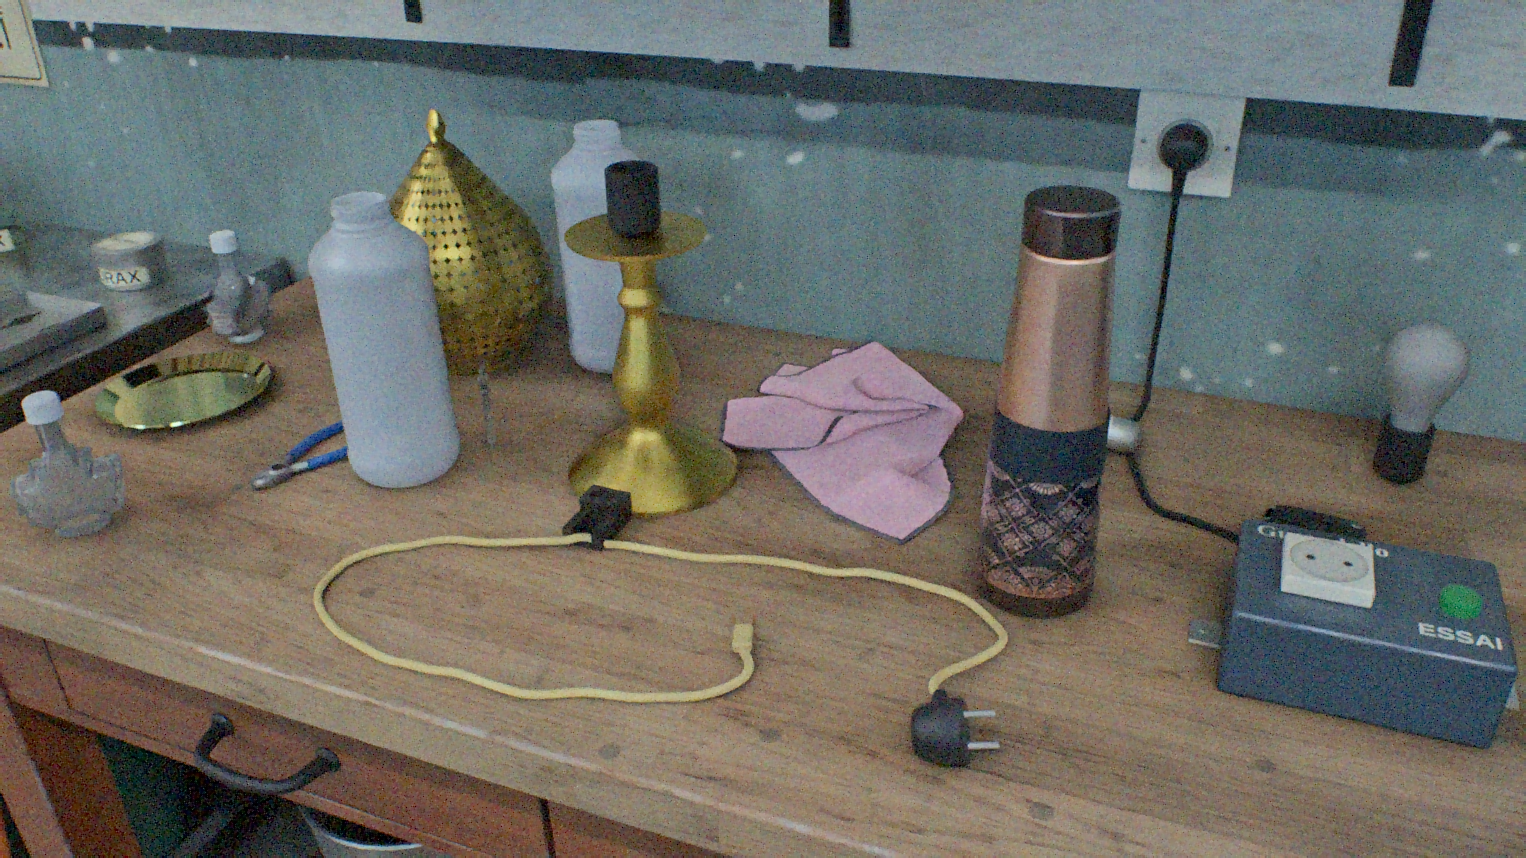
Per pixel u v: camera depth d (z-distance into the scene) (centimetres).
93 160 145.1
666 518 88.9
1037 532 74.8
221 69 131.1
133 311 126.1
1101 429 72.6
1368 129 91.5
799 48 105.6
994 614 78.2
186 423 101.1
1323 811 62.7
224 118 134.1
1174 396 105.2
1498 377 96.1
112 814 108.9
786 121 109.2
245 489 93.4
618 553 85.0
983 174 104.6
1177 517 87.3
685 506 89.3
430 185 103.6
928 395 101.8
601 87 114.6
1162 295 101.5
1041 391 70.9
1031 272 68.8
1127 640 75.6
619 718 70.0
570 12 112.3
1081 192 69.1
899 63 102.9
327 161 131.4
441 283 102.9
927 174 106.5
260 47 127.7
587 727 69.3
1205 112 94.5
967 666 72.4
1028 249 68.9
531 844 78.3
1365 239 95.2
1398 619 67.4
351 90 125.8
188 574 83.3
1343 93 91.0
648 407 89.5
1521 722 68.3
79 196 149.0
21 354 114.8
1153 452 96.6
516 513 89.8
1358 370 100.1
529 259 107.3
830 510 89.4
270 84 129.5
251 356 112.6
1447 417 99.1
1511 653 64.6
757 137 111.0
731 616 78.4
